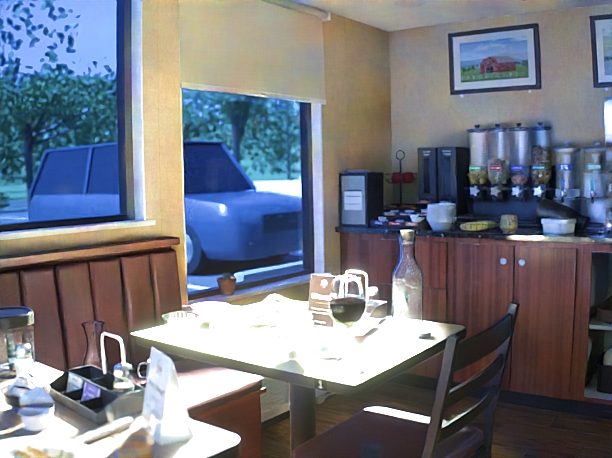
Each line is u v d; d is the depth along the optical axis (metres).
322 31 3.384
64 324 2.134
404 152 3.962
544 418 2.860
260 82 3.001
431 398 3.241
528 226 3.226
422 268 3.256
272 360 1.522
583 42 3.205
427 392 3.336
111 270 2.299
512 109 3.501
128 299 2.354
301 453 1.575
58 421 1.121
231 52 2.840
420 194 3.668
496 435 2.710
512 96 3.493
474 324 3.094
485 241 3.049
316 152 3.448
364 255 3.496
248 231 7.266
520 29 3.403
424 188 3.663
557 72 3.315
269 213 7.580
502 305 2.996
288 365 1.478
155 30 2.513
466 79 3.649
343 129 3.586
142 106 2.483
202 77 2.708
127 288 2.353
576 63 3.242
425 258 3.241
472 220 3.492
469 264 3.090
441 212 3.166
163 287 2.485
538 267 2.870
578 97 3.256
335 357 1.519
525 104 3.450
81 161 9.080
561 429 2.714
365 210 3.442
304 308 1.957
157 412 1.055
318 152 3.440
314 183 3.473
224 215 7.220
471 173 3.545
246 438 2.287
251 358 1.542
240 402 2.209
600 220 3.206
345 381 1.351
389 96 3.978
